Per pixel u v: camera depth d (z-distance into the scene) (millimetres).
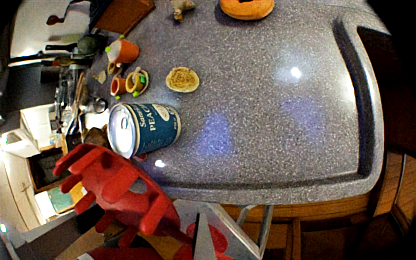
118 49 259
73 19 266
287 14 124
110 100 438
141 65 323
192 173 315
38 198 1932
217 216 505
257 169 237
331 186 144
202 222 78
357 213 595
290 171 205
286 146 201
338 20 65
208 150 280
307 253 583
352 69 95
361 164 121
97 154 56
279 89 185
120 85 334
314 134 170
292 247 701
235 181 264
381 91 247
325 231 665
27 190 1436
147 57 306
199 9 202
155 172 382
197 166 303
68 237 55
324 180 163
